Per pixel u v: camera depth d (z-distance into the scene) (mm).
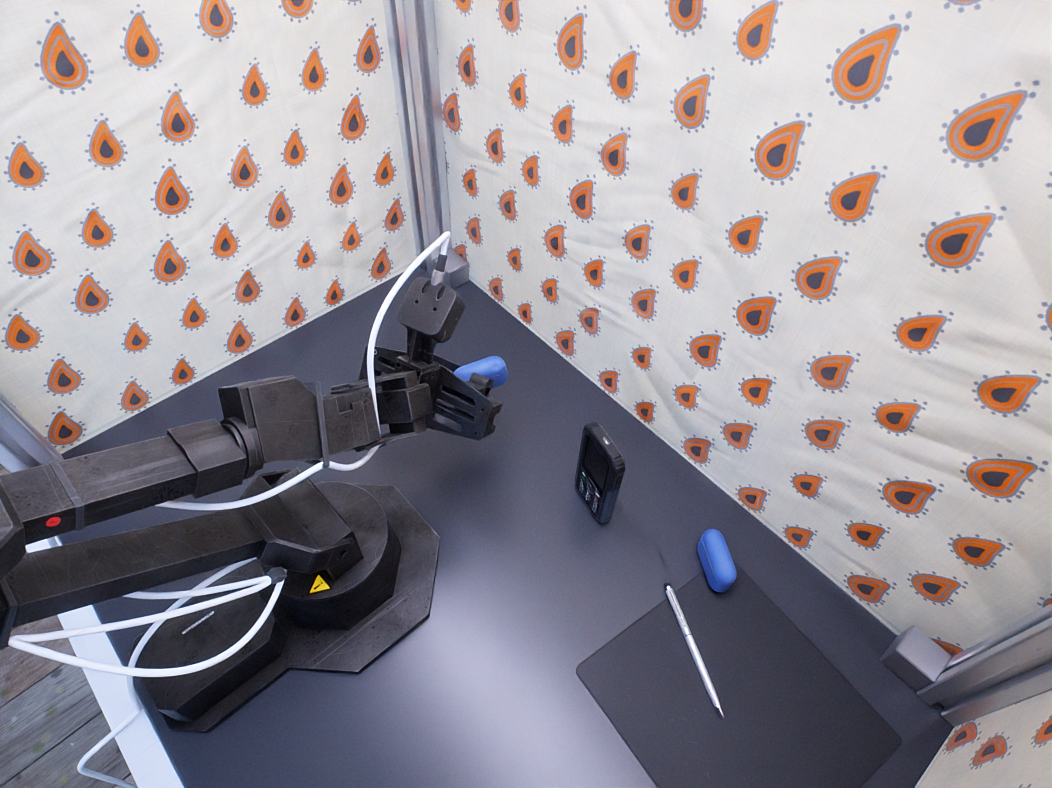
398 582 683
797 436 629
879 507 597
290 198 776
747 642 659
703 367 680
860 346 523
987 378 458
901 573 620
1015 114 367
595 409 835
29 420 726
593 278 743
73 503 382
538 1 589
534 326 903
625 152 605
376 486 751
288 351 884
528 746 601
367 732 605
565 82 616
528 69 645
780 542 729
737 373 646
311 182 782
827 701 627
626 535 730
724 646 657
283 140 725
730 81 488
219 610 616
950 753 578
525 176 739
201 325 801
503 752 598
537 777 586
